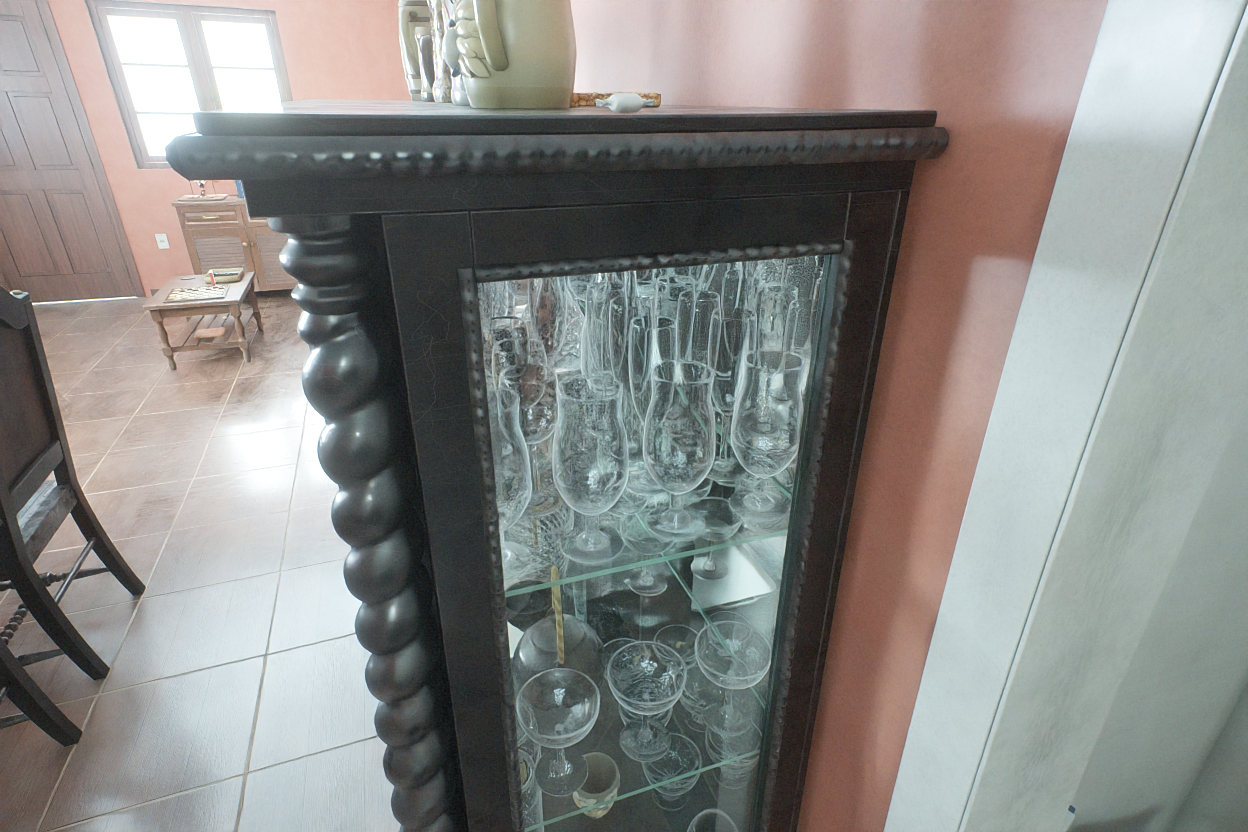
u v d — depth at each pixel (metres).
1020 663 0.559
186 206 5.222
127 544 2.598
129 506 2.836
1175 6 0.393
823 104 0.701
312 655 2.083
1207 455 0.522
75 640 1.941
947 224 0.572
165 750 1.791
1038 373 0.501
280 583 2.388
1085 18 0.447
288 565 2.479
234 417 3.613
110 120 5.186
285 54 5.369
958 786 0.646
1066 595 0.539
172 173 5.439
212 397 3.850
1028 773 0.645
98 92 5.100
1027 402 0.513
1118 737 1.234
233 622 2.214
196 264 5.390
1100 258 0.448
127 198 5.411
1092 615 0.565
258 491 2.941
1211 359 0.474
